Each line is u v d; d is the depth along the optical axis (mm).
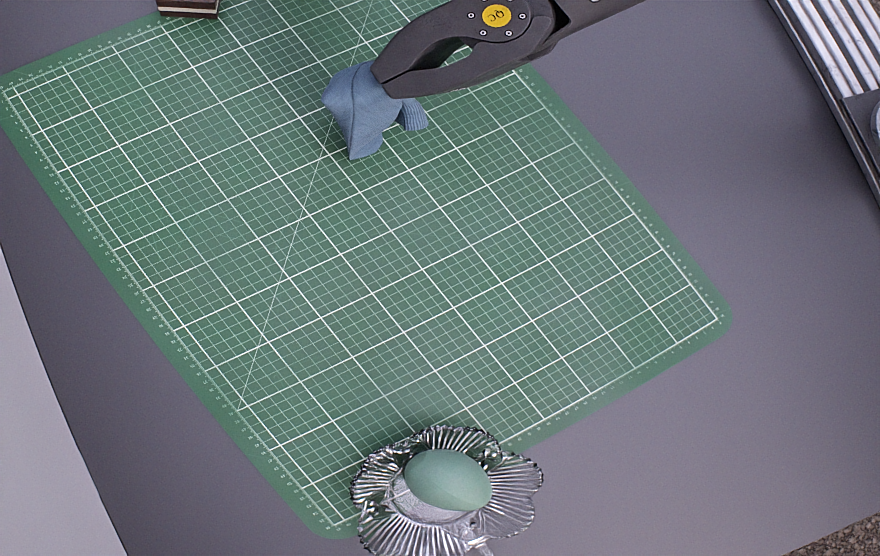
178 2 671
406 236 672
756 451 648
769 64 760
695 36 760
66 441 580
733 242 702
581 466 632
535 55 544
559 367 653
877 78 739
